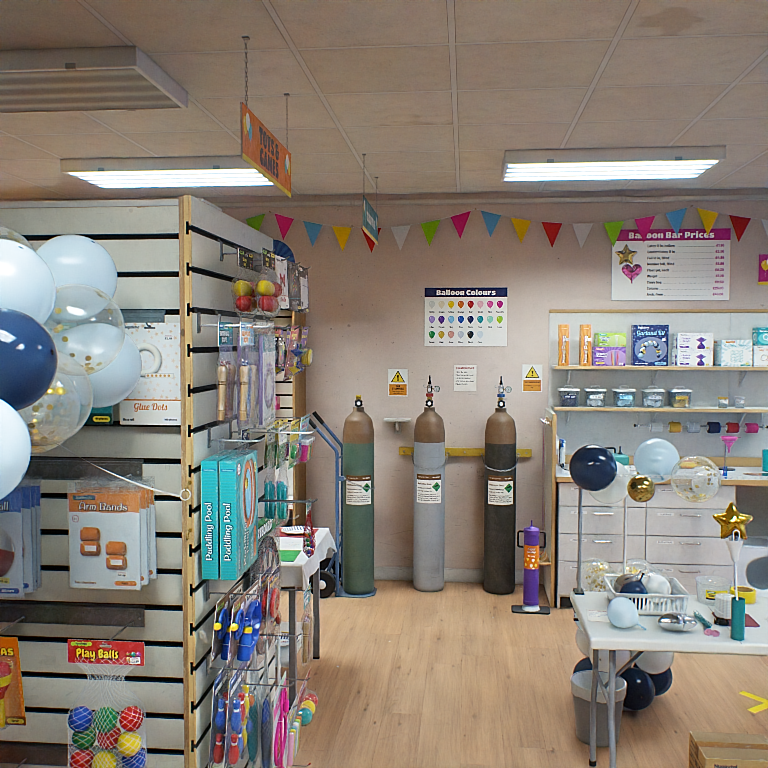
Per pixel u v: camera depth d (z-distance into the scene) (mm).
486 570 6207
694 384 6236
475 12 2862
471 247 6359
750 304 6179
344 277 6466
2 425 1406
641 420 6287
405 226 6340
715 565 5705
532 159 4916
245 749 2504
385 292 6440
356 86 3700
